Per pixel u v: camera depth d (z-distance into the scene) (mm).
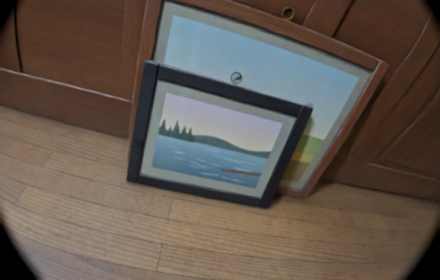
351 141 602
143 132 460
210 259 427
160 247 416
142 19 412
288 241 510
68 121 580
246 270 428
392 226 644
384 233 611
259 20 394
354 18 402
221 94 440
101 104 542
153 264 387
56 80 506
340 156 640
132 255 388
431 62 444
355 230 592
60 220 389
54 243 352
